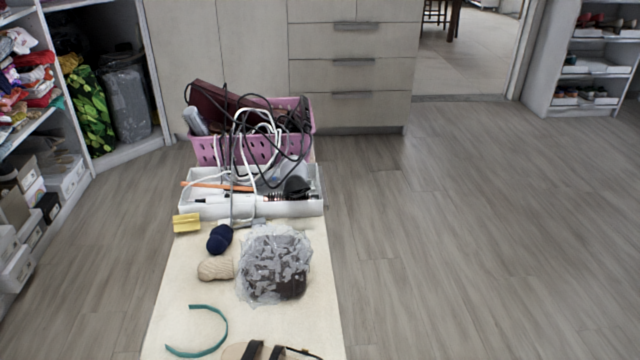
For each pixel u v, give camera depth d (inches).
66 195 76.28
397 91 97.03
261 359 30.79
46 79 70.38
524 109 119.59
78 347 53.63
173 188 84.82
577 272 65.42
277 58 90.29
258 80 92.73
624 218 77.06
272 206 44.74
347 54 91.08
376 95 97.17
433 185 86.20
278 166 48.00
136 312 58.64
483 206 80.19
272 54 89.70
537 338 55.20
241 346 31.59
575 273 65.22
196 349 32.02
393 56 92.18
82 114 83.38
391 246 70.65
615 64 112.01
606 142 102.98
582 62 112.68
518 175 89.62
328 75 93.45
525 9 113.60
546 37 109.97
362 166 92.35
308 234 43.54
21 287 58.33
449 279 64.34
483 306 59.88
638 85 125.50
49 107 72.15
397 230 74.16
